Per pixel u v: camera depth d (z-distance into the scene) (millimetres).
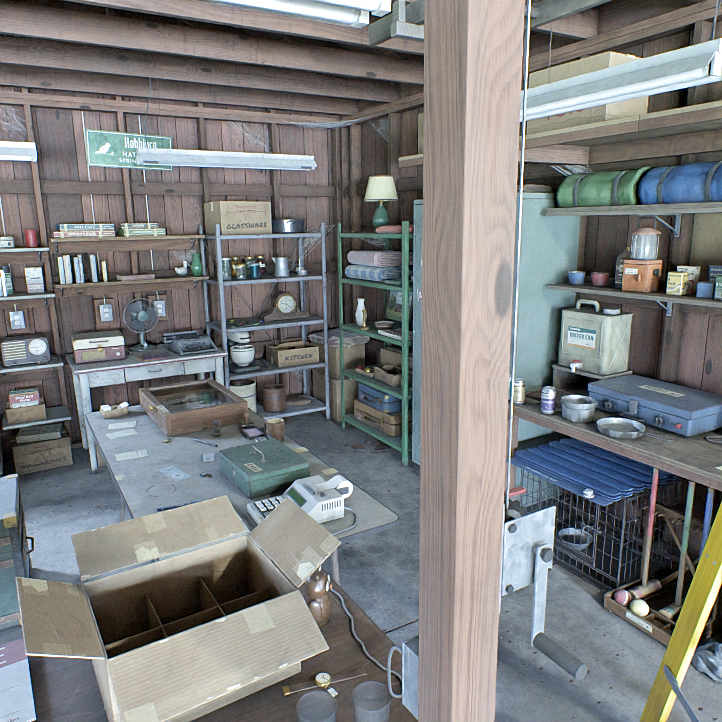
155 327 4942
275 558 1369
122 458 2519
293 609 1215
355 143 5209
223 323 4659
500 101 724
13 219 4302
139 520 1466
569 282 3124
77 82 4078
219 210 4550
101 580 1313
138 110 4498
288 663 1124
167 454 2560
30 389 4361
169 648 1099
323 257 4989
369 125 5087
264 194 5154
